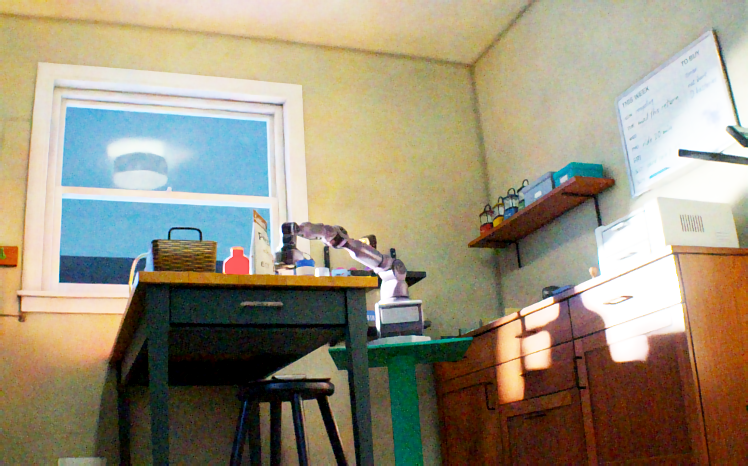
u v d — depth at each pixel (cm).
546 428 305.5
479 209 442.6
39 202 352.9
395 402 288.0
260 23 410.1
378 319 292.1
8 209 347.5
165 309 214.6
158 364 209.9
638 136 327.9
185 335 226.7
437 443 391.0
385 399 388.2
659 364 247.8
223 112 416.0
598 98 356.3
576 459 285.8
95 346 344.5
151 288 214.9
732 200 278.0
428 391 397.9
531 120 409.0
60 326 341.2
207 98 410.3
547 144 394.5
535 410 312.3
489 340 349.4
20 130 360.4
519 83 421.1
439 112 452.8
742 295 250.5
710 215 264.0
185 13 393.9
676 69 306.4
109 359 337.3
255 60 419.1
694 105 296.5
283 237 260.8
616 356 268.6
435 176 438.5
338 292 236.2
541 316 312.3
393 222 420.0
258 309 225.5
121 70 387.5
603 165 351.6
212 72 407.5
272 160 418.1
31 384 328.8
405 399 288.3
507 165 430.1
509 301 422.2
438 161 442.2
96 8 380.2
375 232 414.3
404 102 446.0
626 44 337.8
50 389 331.3
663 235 253.1
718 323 242.6
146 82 391.1
